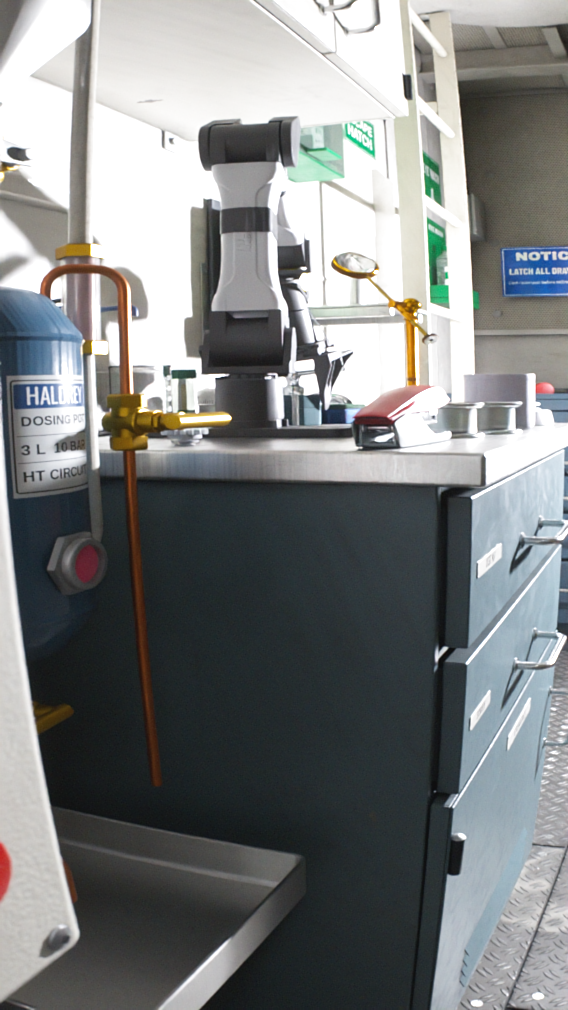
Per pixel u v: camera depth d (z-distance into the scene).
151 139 1.138
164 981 0.531
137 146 1.110
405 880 0.684
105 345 0.631
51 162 0.955
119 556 0.723
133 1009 0.495
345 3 0.803
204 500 0.685
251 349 0.850
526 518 0.857
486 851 0.842
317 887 0.717
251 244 0.841
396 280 2.008
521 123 2.734
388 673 0.655
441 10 1.912
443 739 0.665
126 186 1.099
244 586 0.686
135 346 1.154
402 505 0.628
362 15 0.934
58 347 0.500
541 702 1.098
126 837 0.727
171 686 0.728
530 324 2.873
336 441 0.748
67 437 0.514
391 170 2.116
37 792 0.163
